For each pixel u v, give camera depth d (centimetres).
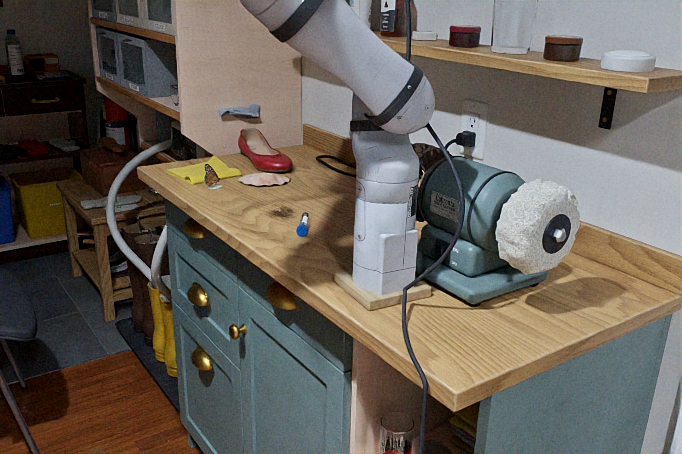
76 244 304.5
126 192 284.0
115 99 238.2
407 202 95.8
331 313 100.0
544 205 90.6
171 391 226.0
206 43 170.0
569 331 93.8
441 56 122.9
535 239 91.5
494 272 104.7
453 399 79.8
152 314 247.6
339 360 112.6
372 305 97.7
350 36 82.8
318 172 165.6
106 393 224.9
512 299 102.7
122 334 255.5
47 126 337.5
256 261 118.5
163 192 153.2
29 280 304.1
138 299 256.8
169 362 230.9
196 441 187.7
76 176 338.4
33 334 177.2
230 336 151.6
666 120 103.5
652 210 108.2
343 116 175.6
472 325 94.7
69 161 349.0
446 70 141.0
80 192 282.5
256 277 134.0
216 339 159.4
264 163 163.7
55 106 306.2
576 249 120.0
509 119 129.3
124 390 226.8
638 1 103.7
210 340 163.2
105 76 226.2
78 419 211.6
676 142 102.8
